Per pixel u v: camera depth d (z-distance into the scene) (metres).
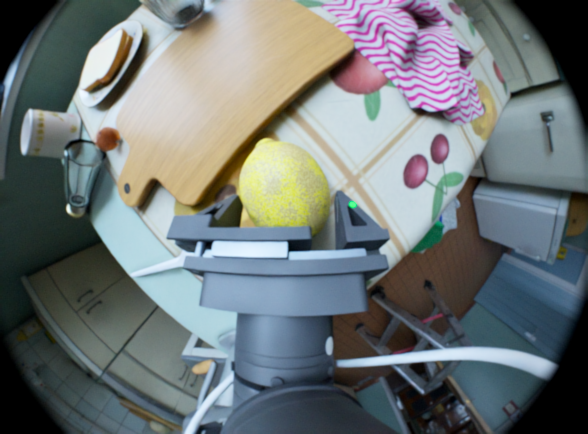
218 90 0.138
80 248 0.525
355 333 1.218
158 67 0.123
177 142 0.149
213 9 0.105
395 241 0.194
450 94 0.123
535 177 0.287
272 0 0.106
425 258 1.065
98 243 0.686
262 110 0.145
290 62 0.133
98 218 0.183
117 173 0.167
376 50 0.136
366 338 1.008
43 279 0.239
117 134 0.146
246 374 0.052
